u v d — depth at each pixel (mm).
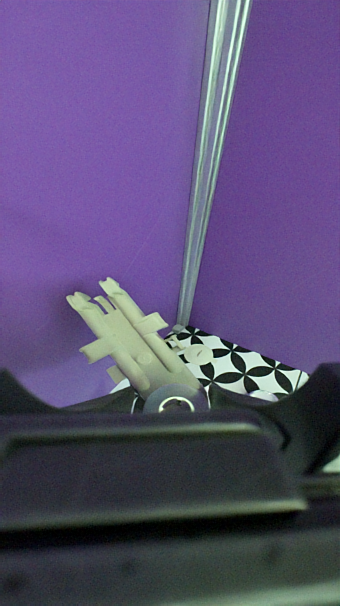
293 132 178
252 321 390
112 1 98
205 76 163
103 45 104
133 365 142
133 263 223
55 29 88
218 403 114
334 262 244
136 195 175
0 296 129
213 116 179
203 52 153
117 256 197
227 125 193
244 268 307
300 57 148
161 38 124
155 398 123
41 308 159
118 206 166
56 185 121
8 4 76
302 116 169
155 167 175
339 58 142
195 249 297
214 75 163
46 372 204
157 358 145
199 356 437
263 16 142
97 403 83
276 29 144
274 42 148
